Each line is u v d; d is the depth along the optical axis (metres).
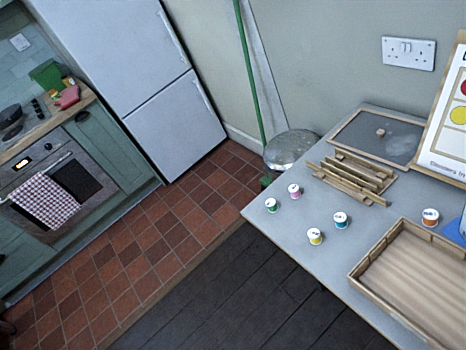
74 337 1.825
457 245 0.642
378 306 0.653
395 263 0.701
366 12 0.880
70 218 2.070
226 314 1.567
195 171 2.437
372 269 0.711
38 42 2.089
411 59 0.859
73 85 1.981
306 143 1.377
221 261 1.790
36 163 1.814
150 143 2.149
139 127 2.055
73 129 1.893
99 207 2.203
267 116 1.788
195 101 2.213
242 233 1.866
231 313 1.561
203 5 1.539
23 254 2.042
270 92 1.581
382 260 0.716
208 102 2.211
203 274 1.777
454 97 0.722
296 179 0.984
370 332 1.283
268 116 1.778
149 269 1.952
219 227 1.967
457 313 0.598
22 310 2.134
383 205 0.797
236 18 1.302
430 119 0.777
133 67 1.877
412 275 0.671
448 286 0.633
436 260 0.673
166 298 1.763
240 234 1.867
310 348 1.327
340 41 1.021
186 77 2.099
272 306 1.507
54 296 2.109
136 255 2.074
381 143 0.952
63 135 1.835
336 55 1.076
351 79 1.096
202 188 2.273
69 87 1.985
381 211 0.803
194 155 2.402
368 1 0.854
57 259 2.256
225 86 1.984
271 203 0.914
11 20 1.966
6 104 2.130
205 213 2.095
